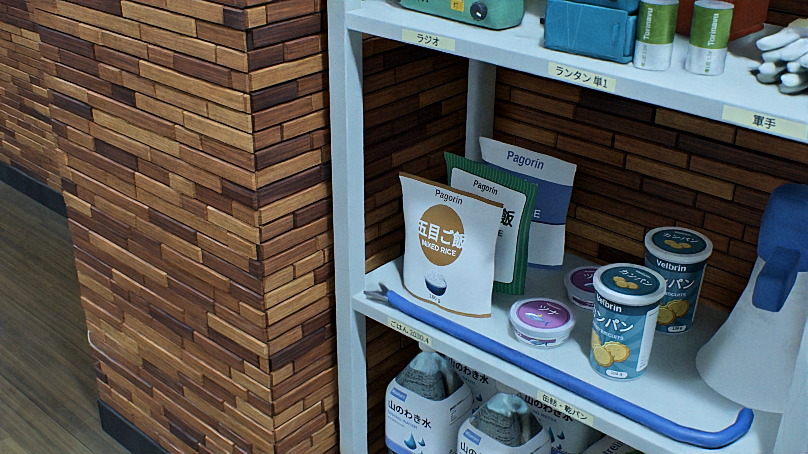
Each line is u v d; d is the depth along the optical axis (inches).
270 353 45.21
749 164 41.44
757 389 37.37
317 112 42.55
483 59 34.68
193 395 51.60
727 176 42.40
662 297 41.36
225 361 47.70
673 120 43.28
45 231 88.83
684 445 35.28
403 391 47.48
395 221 49.60
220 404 49.68
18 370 68.16
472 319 43.36
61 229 89.25
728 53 33.78
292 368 46.99
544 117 48.22
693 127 42.70
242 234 42.64
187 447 54.48
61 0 46.97
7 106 92.59
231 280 44.86
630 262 47.72
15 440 60.97
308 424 49.30
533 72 33.35
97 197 51.27
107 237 52.25
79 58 47.56
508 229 44.09
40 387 66.32
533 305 42.39
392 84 46.11
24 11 83.35
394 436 48.86
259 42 38.51
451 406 46.81
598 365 39.17
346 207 42.93
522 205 43.34
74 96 49.25
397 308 43.91
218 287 45.62
